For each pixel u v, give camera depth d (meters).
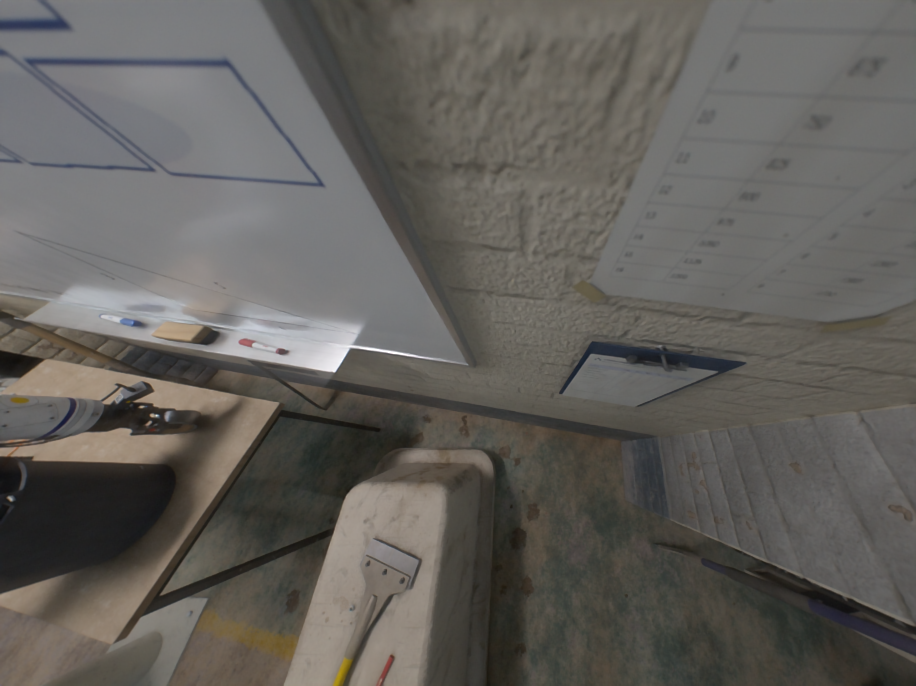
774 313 0.241
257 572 1.123
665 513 0.904
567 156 0.151
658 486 0.971
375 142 0.163
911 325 0.227
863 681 0.921
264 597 1.078
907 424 0.362
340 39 0.122
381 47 0.122
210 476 0.707
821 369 0.324
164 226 0.270
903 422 0.366
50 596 0.576
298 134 0.155
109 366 1.260
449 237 0.228
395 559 0.754
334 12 0.114
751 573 1.010
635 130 0.134
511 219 0.199
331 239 0.241
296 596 1.077
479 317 0.359
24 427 0.495
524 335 0.387
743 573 0.773
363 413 1.518
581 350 0.400
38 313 0.660
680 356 0.329
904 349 0.259
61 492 0.517
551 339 0.383
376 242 0.234
